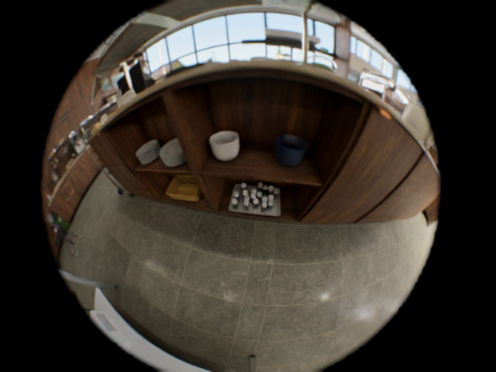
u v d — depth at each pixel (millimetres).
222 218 898
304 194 638
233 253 723
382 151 192
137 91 562
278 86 363
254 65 152
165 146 578
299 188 739
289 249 705
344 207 484
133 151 576
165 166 575
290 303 460
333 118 314
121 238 743
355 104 175
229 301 508
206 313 444
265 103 440
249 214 781
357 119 187
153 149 581
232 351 233
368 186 326
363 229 663
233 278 612
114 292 353
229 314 446
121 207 994
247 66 156
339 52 1011
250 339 307
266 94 405
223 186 905
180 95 277
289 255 678
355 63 1066
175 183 941
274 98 412
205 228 849
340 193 409
